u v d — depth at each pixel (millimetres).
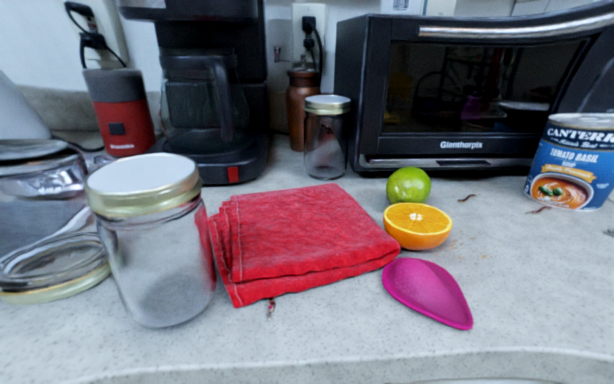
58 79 712
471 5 707
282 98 736
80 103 706
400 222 337
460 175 538
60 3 628
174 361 222
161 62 445
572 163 412
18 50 690
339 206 399
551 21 409
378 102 436
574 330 257
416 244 323
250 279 275
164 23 500
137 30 678
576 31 378
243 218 368
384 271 305
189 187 211
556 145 420
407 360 233
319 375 232
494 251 346
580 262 333
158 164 229
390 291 282
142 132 575
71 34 677
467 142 473
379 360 231
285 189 460
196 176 220
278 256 304
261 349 233
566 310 274
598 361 243
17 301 269
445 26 399
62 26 672
